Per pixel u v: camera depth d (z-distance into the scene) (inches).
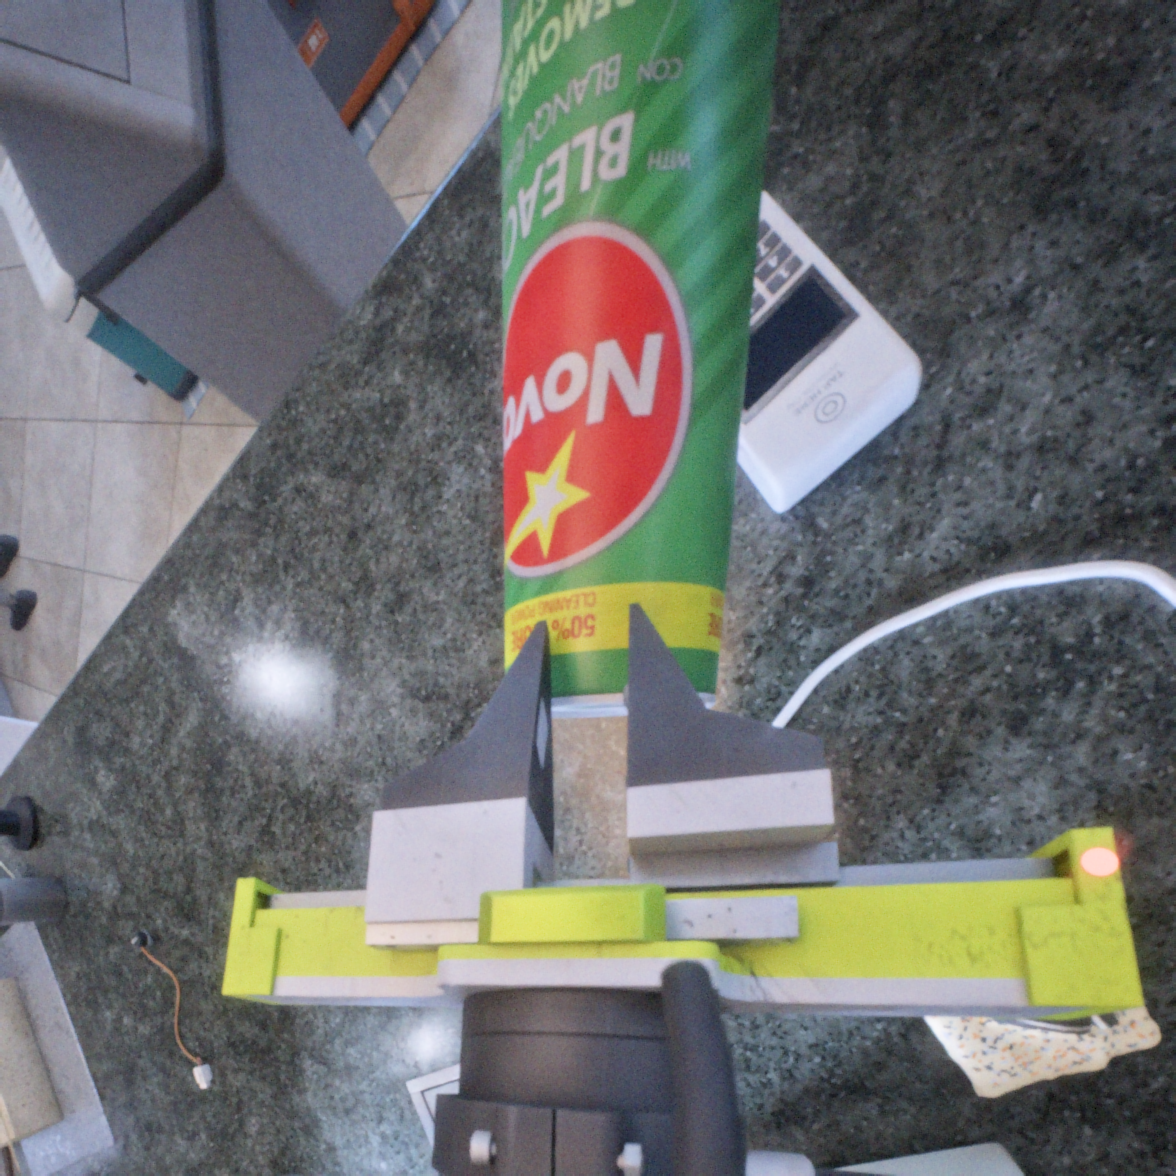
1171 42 10.53
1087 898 4.16
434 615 19.11
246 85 36.75
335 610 21.00
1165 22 10.53
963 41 11.77
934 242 12.34
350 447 19.85
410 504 19.03
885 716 13.73
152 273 41.39
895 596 13.37
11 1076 33.97
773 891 4.86
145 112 33.15
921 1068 14.25
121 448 77.89
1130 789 11.95
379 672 20.42
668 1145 4.04
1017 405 12.04
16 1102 33.69
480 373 17.37
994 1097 13.64
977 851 13.23
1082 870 4.20
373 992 5.80
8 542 91.25
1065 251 11.46
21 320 84.85
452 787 5.63
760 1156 4.60
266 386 51.32
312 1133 24.99
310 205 41.58
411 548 19.21
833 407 12.49
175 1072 29.26
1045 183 11.48
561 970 4.44
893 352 11.92
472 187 16.81
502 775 5.49
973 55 11.73
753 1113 16.26
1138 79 10.76
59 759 30.79
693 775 4.93
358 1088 23.37
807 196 13.24
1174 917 11.87
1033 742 12.56
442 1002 5.93
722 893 4.99
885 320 12.87
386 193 48.51
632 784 5.08
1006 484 12.27
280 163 39.21
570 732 17.41
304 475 20.92
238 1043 26.61
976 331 12.20
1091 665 11.99
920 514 12.99
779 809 4.57
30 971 34.91
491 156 16.45
